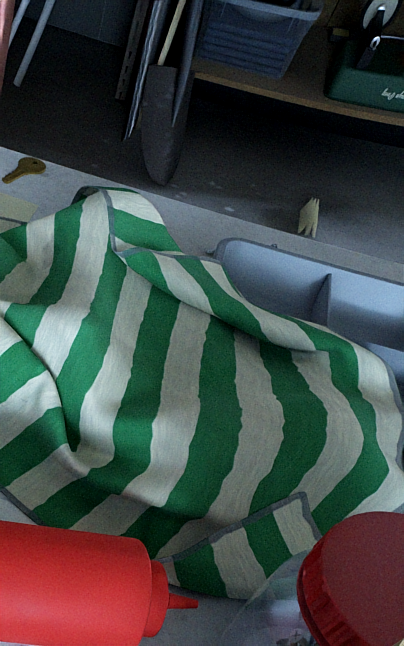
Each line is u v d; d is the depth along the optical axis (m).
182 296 0.436
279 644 0.323
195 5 1.903
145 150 2.049
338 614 0.238
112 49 2.712
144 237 0.457
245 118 2.516
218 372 0.402
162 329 0.431
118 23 2.686
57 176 0.580
